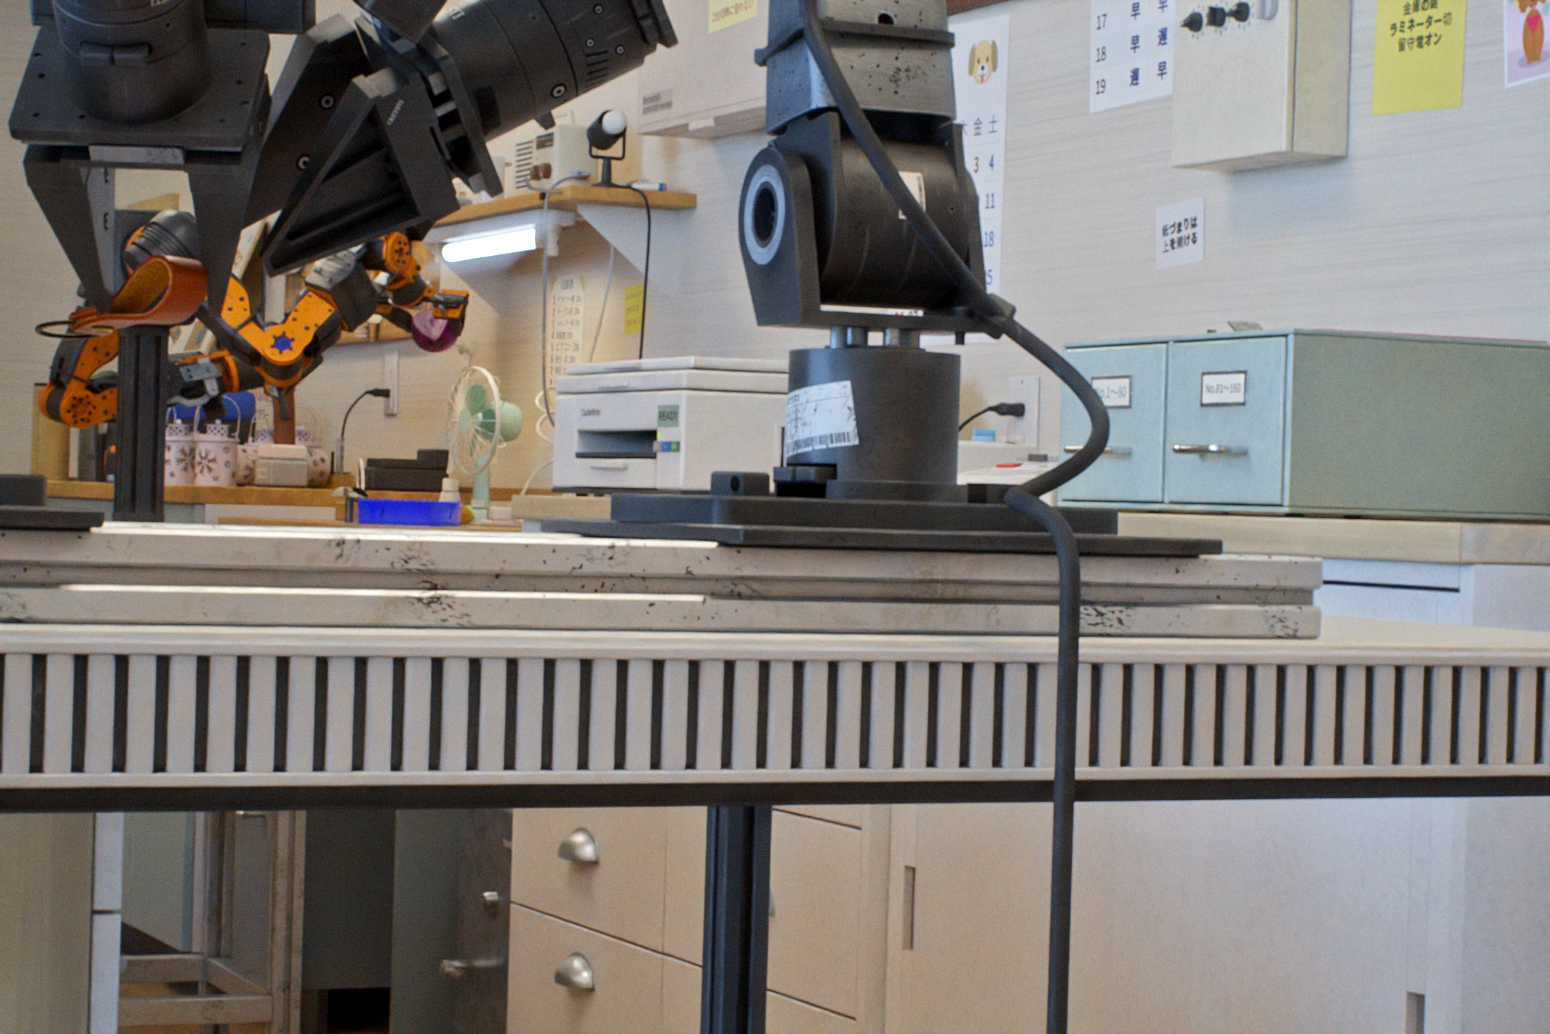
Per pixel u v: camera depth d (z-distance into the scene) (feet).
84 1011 6.747
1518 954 8.207
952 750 3.713
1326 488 9.054
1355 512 9.094
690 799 3.727
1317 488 9.042
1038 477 3.813
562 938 13.546
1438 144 10.800
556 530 4.215
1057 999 3.659
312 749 3.415
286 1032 15.511
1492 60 10.553
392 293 15.762
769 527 3.719
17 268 27.638
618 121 16.054
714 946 6.894
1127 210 12.563
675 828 12.535
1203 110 11.622
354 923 17.113
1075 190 12.921
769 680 3.629
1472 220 10.625
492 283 18.562
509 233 17.269
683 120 15.472
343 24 5.032
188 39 4.667
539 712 3.513
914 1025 10.895
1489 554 8.158
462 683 3.478
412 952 15.656
